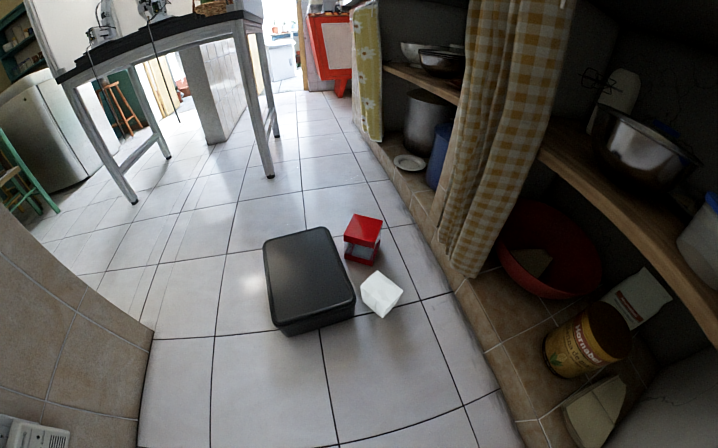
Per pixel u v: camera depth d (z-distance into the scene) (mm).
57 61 469
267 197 1025
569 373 336
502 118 293
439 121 914
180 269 734
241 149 1411
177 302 639
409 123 1017
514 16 201
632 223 183
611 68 380
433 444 381
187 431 379
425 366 517
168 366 490
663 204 210
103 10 461
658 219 184
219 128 1452
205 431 387
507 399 420
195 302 644
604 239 523
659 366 296
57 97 918
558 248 597
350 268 746
